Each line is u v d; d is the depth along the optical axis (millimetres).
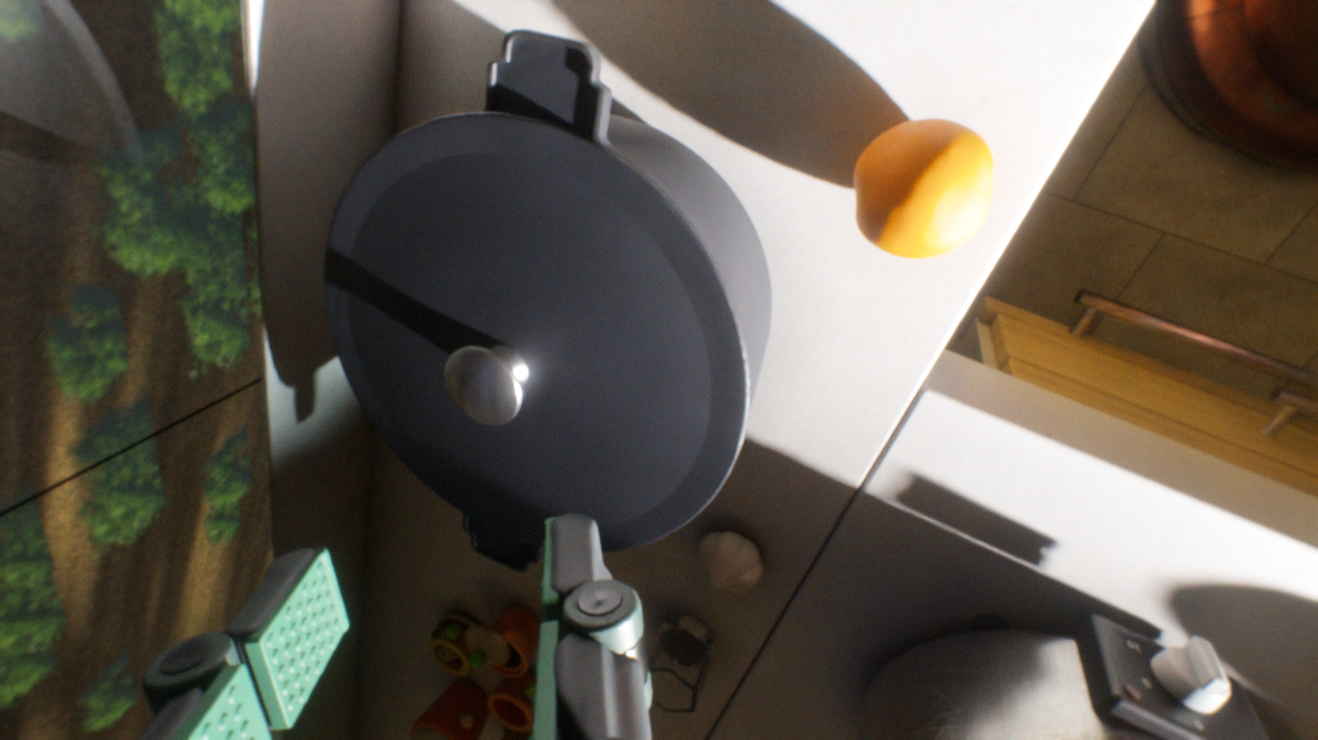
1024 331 640
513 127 304
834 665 544
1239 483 417
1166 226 1090
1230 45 823
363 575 757
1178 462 420
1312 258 1035
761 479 495
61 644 414
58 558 386
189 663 128
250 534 542
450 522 661
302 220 446
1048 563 436
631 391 336
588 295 322
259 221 415
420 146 328
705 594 567
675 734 663
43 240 308
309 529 613
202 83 347
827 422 455
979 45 334
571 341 336
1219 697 366
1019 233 1176
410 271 360
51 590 391
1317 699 405
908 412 431
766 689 587
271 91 382
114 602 439
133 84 316
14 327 313
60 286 324
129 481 410
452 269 347
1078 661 409
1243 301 1092
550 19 412
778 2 361
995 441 415
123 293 355
